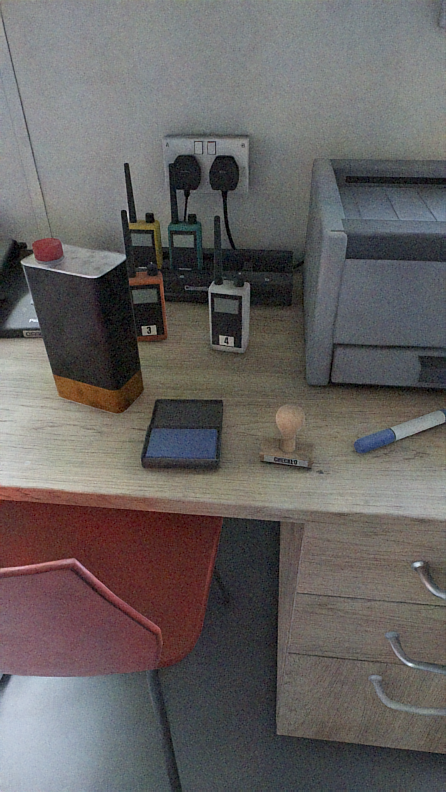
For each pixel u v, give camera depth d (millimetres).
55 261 565
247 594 1240
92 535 843
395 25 746
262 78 805
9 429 631
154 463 569
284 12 750
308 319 712
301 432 621
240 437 615
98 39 796
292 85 806
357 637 716
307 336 713
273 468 573
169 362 746
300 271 999
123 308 593
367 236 551
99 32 790
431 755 970
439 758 966
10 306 821
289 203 920
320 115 828
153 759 970
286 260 904
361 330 621
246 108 833
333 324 620
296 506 529
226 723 1017
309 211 836
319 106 820
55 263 565
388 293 587
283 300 867
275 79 804
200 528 825
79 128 879
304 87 806
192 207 943
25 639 483
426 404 661
